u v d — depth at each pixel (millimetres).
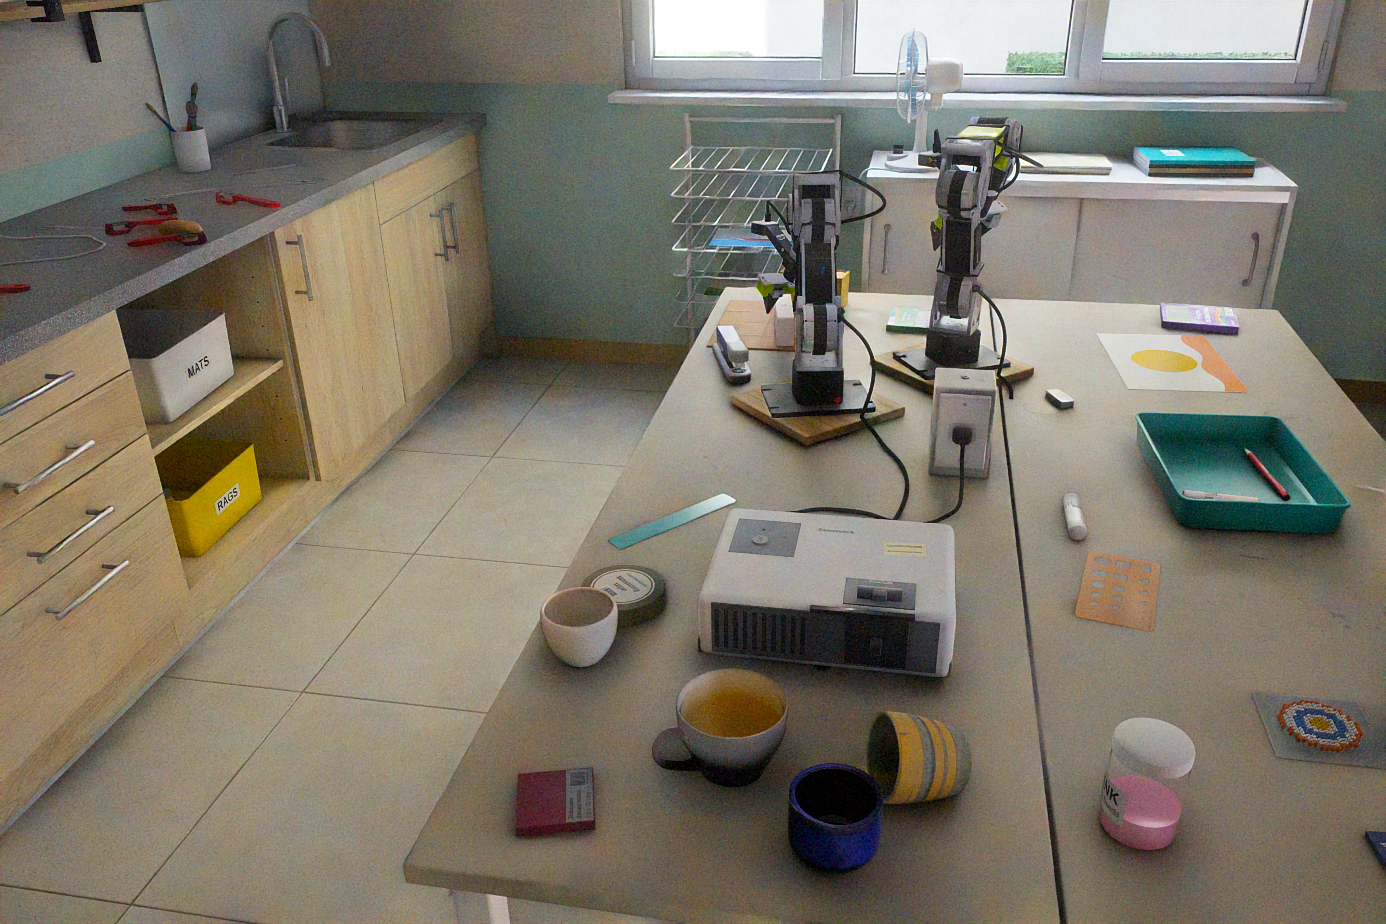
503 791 1142
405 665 2573
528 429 3723
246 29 3523
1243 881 1022
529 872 1046
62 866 2049
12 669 2036
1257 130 3494
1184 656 1325
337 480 3289
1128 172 3365
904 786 1068
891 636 1246
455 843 1080
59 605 2139
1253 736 1197
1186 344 2238
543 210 4050
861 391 1983
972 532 1592
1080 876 1031
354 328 3191
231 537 2774
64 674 2165
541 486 3355
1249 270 3330
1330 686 1271
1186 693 1264
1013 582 1474
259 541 2910
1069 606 1422
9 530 2006
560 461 3505
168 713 2434
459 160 3830
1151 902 1003
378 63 3926
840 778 1068
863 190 3803
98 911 1955
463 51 3851
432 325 3709
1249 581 1467
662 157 3883
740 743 1085
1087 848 1061
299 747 2327
